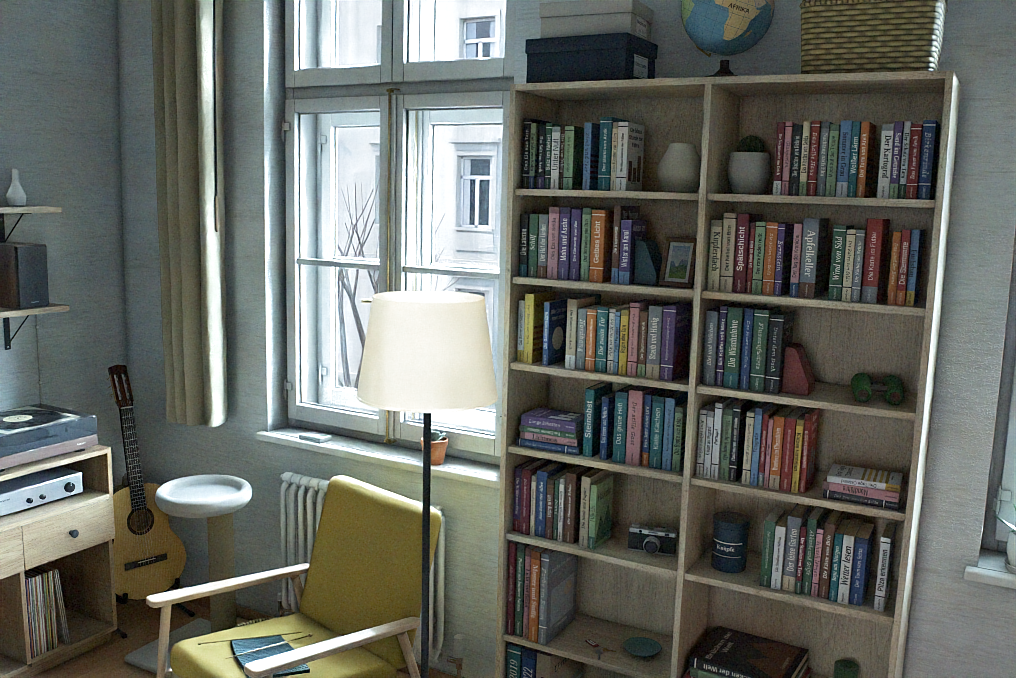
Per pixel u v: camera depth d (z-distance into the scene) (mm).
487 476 3197
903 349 2477
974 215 2378
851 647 2641
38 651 3357
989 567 2473
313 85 3484
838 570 2391
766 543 2478
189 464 3964
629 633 2932
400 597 2829
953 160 2328
